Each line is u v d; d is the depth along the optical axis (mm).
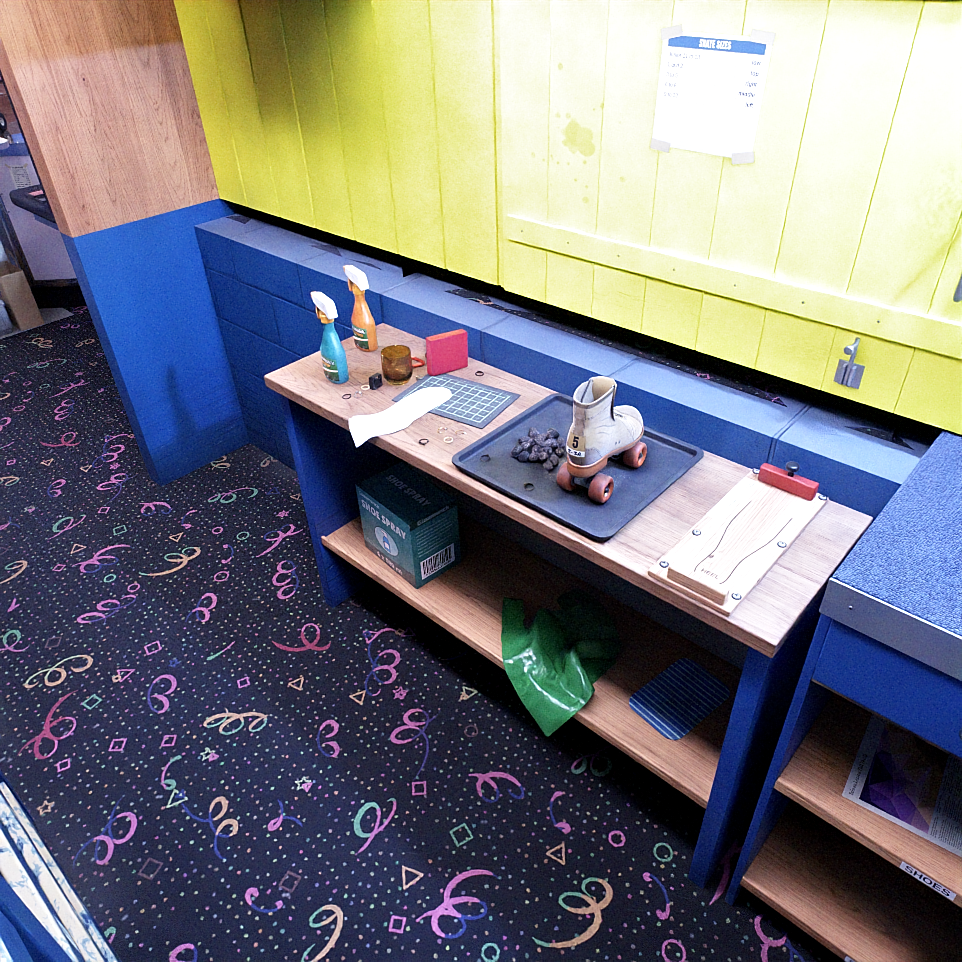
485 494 1565
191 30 2464
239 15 2264
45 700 2255
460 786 1984
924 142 1212
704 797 1606
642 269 1672
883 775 1429
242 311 2843
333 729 2140
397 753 2070
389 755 2066
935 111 1183
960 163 1192
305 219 2516
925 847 1318
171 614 2526
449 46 1792
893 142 1241
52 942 639
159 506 3012
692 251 1578
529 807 1931
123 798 1989
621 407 1588
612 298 1774
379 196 2209
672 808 1916
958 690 1051
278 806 1956
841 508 1482
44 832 1919
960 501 1236
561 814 1913
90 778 2039
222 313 2965
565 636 1985
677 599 1316
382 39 1924
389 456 2441
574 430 1419
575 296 1847
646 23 1426
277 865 1831
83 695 2266
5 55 2195
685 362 1801
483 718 2153
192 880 1809
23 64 2224
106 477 3188
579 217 1732
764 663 1286
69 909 1202
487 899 1751
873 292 1370
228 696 2245
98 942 1525
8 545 2846
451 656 2340
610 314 1800
